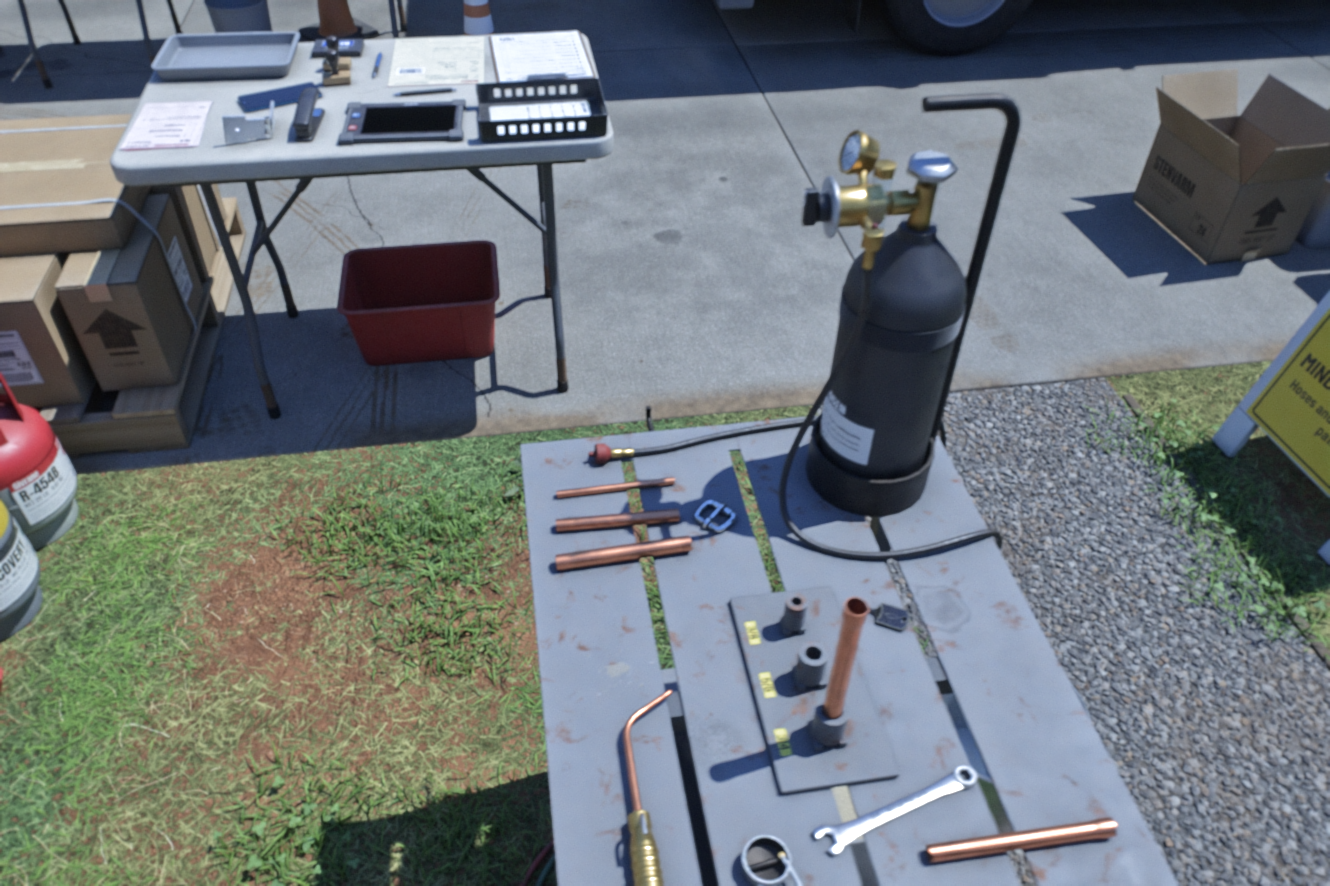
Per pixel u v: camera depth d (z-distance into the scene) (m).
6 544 1.961
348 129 2.098
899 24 4.233
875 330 1.089
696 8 4.744
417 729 1.925
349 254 2.764
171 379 2.440
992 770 1.005
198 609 2.122
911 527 1.245
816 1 4.846
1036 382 2.742
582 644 1.106
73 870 1.712
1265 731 1.965
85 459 2.440
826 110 3.961
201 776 1.845
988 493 2.429
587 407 2.621
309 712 1.947
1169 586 2.229
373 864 1.732
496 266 2.736
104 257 2.318
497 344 2.810
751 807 0.971
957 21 4.275
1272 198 3.061
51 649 2.042
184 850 1.743
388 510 2.343
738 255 3.173
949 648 1.112
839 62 4.311
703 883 1.449
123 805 1.802
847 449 1.215
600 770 0.996
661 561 1.196
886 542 1.539
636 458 1.325
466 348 2.725
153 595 2.146
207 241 2.816
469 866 1.719
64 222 2.281
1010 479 2.467
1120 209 3.436
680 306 2.963
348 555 2.240
